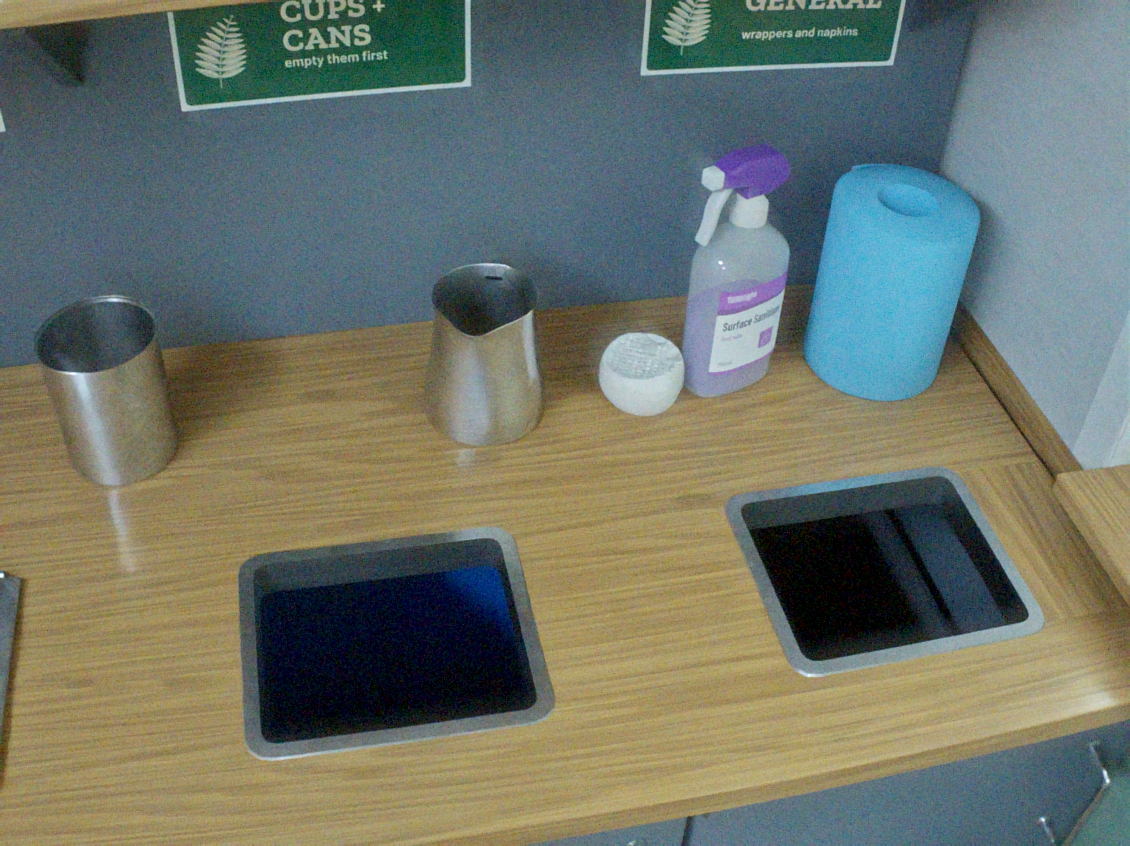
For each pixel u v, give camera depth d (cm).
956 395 118.5
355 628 133.6
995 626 119.6
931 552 132.5
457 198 116.0
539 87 109.9
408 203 115.3
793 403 116.8
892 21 112.1
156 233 111.6
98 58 99.1
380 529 102.9
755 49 111.5
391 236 117.3
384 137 110.1
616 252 124.0
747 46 111.1
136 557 99.5
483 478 108.0
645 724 88.7
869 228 106.4
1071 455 108.5
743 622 96.3
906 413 116.2
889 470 110.0
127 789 82.7
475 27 104.8
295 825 81.3
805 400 117.2
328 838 80.7
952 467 110.5
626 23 107.3
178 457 108.8
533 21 105.5
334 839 80.6
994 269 119.0
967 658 93.7
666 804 83.9
